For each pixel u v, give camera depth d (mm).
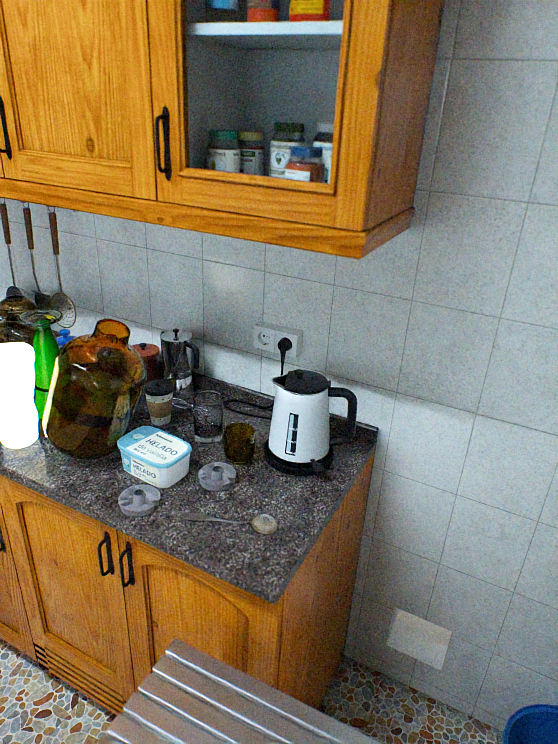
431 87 1102
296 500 1245
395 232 1127
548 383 1216
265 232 1035
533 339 1196
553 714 1487
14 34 1133
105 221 1648
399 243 1254
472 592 1533
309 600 1252
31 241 1724
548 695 1546
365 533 1636
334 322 1412
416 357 1342
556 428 1246
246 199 1022
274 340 1476
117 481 1278
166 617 1263
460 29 1042
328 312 1409
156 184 1109
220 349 1628
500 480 1362
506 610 1502
